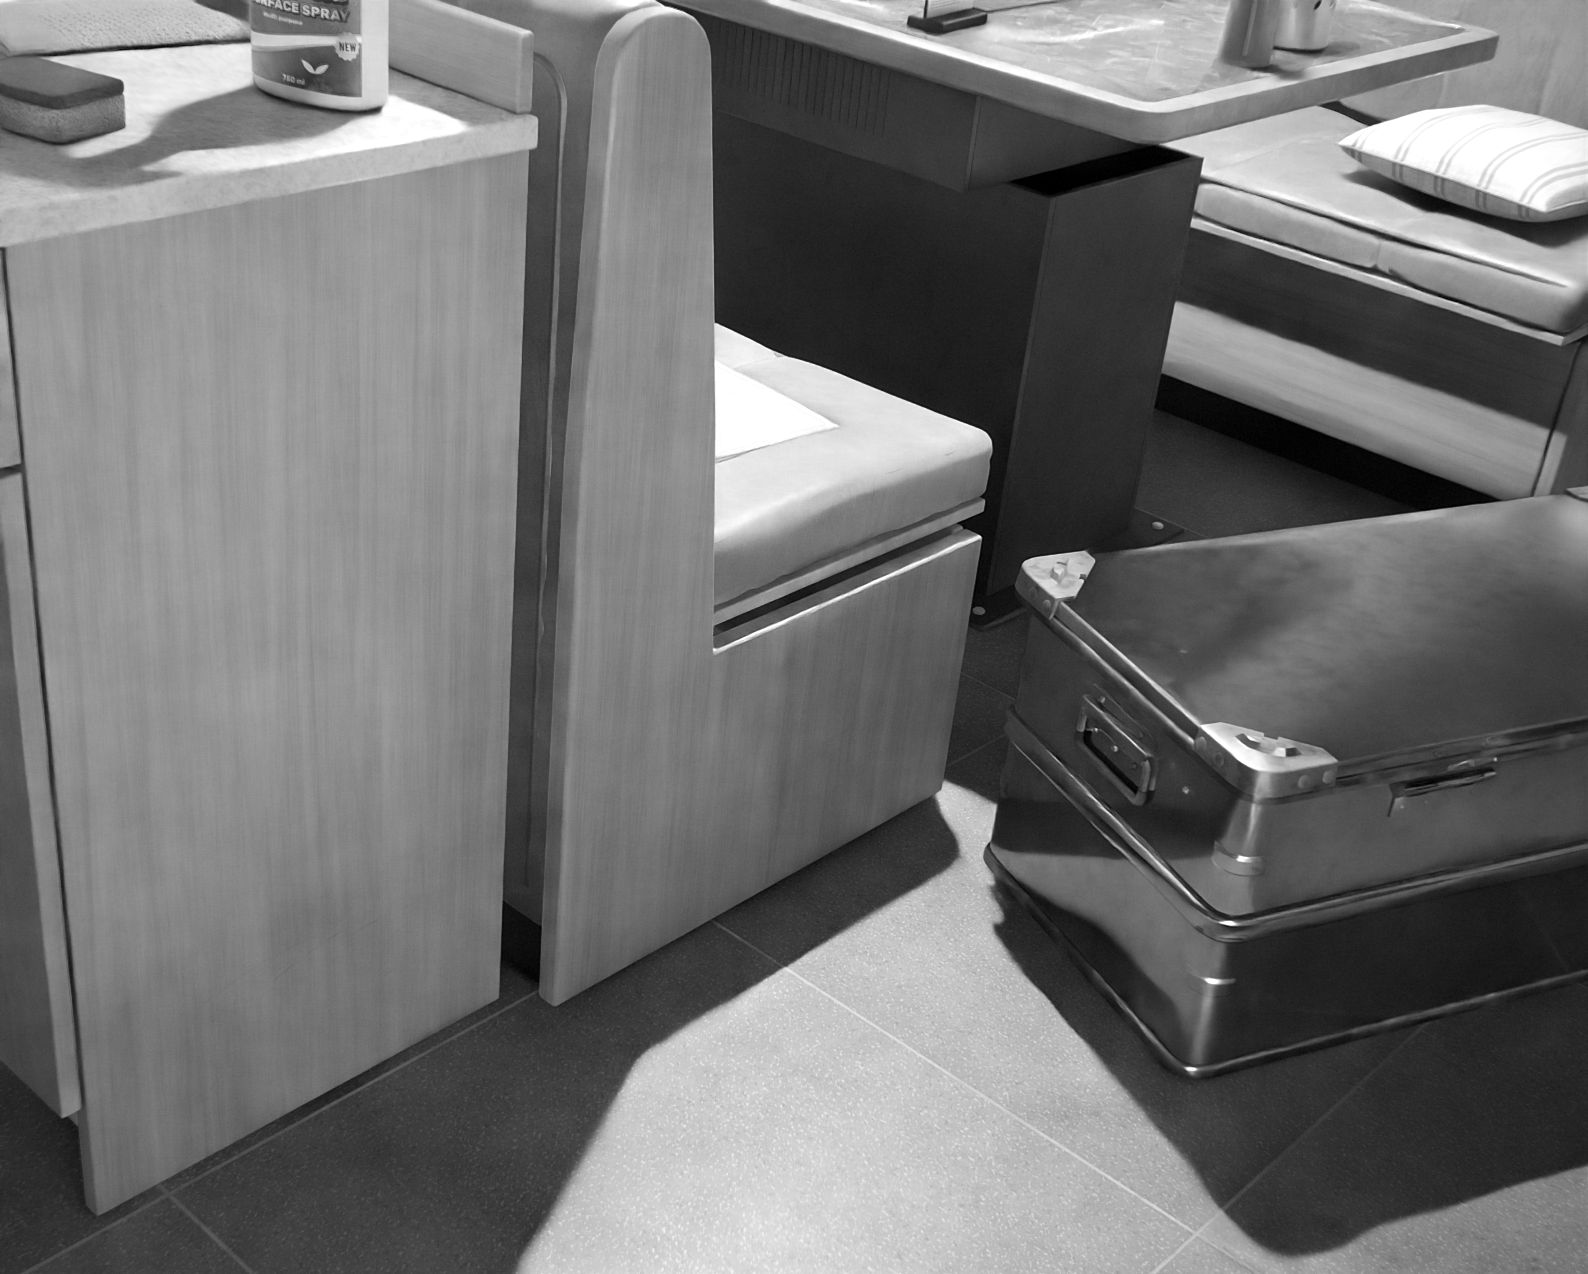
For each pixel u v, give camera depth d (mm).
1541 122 3065
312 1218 1652
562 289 1594
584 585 1678
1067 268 2524
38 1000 1515
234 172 1322
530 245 1604
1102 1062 1911
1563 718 1855
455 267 1504
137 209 1280
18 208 1221
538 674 1767
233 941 1614
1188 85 2165
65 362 1295
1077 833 2008
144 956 1550
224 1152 1707
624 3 1506
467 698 1704
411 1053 1835
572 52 1504
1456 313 2933
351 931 1713
